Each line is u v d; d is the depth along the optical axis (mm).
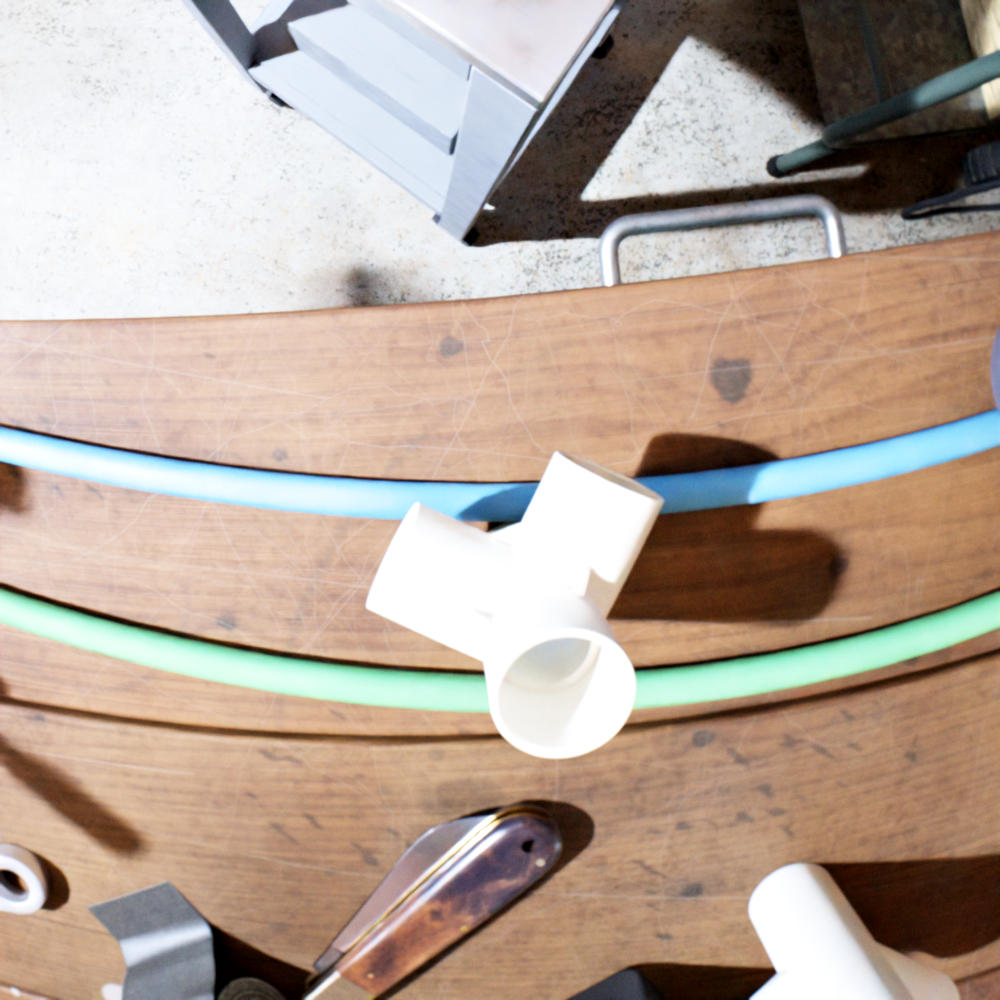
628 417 198
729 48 1038
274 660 198
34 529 231
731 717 168
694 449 191
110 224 1211
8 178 1274
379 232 1109
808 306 191
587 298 209
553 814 172
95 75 1278
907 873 134
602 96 1072
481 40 311
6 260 1241
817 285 191
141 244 1191
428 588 153
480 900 159
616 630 184
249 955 178
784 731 161
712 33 1050
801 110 991
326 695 189
